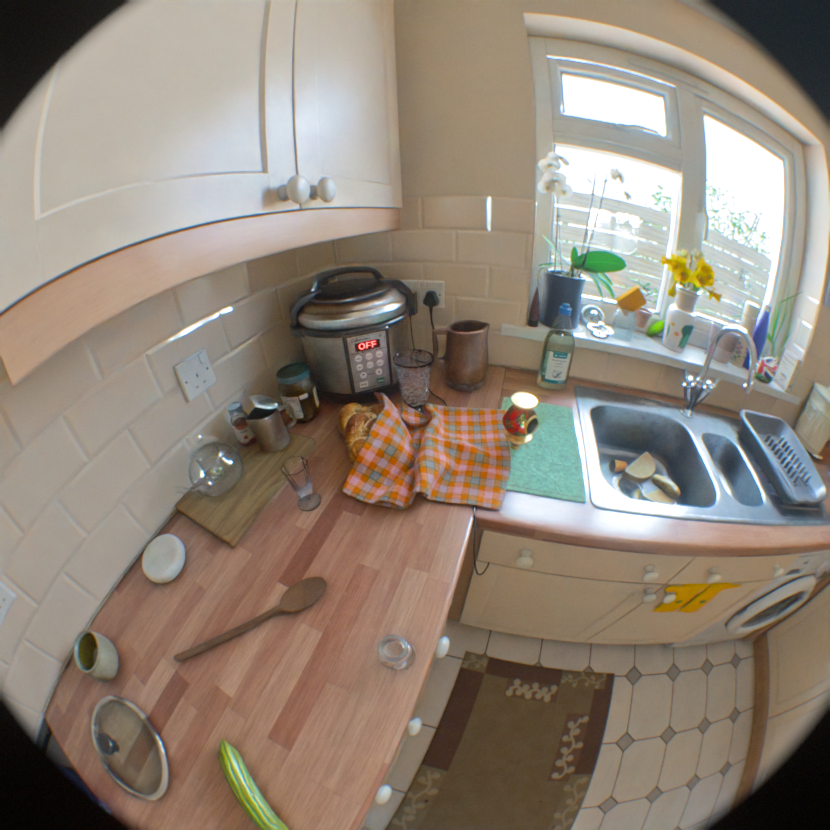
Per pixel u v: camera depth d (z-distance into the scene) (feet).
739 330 1.511
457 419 2.377
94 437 1.054
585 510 1.641
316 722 0.781
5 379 0.453
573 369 2.903
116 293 0.527
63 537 0.789
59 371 0.793
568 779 1.437
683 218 1.917
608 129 1.711
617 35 0.743
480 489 1.821
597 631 2.429
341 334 2.195
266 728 0.712
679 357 2.320
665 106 1.254
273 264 2.227
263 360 2.388
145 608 1.050
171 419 1.602
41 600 0.504
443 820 1.203
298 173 1.039
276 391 2.619
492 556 2.008
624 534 1.459
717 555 1.241
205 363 1.788
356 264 3.012
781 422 1.780
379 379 2.481
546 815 1.029
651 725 1.690
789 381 1.692
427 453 1.854
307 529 1.632
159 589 1.176
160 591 1.167
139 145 0.373
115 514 1.183
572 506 1.678
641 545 1.405
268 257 2.149
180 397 1.654
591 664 2.766
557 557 1.797
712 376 2.208
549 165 1.910
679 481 2.147
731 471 1.915
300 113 0.874
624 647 2.829
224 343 1.949
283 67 0.635
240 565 1.403
